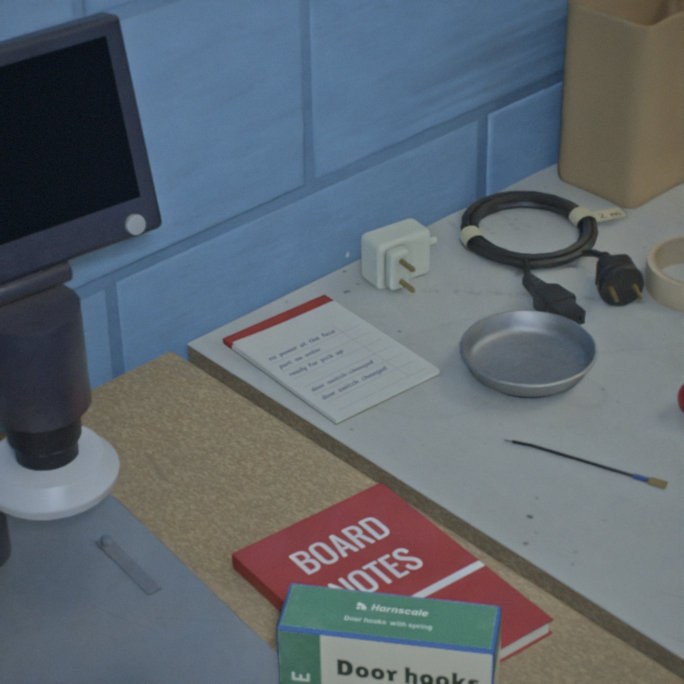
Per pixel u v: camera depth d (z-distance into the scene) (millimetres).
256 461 1214
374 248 1400
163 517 1165
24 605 1074
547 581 1132
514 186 1563
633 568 1129
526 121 1547
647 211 1521
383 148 1431
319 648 885
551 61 1539
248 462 1214
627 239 1481
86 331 1285
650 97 1468
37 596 1080
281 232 1387
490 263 1452
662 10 1589
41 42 867
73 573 1098
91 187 900
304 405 1287
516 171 1566
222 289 1367
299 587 907
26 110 870
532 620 1058
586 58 1490
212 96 1277
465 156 1510
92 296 1276
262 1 1274
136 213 919
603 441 1244
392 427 1262
